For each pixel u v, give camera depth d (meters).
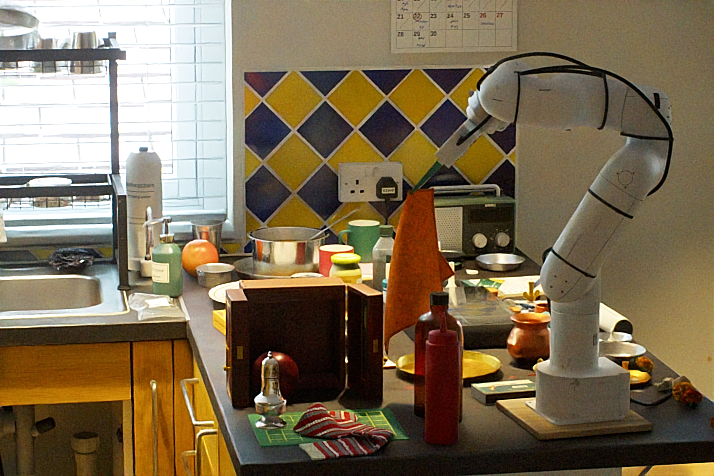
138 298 3.998
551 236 4.611
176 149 4.580
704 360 4.740
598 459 3.044
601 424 3.110
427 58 4.476
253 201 4.464
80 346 3.849
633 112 3.016
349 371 3.358
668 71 4.581
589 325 3.117
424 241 3.240
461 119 4.510
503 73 3.049
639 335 4.698
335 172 4.485
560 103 3.006
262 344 3.392
